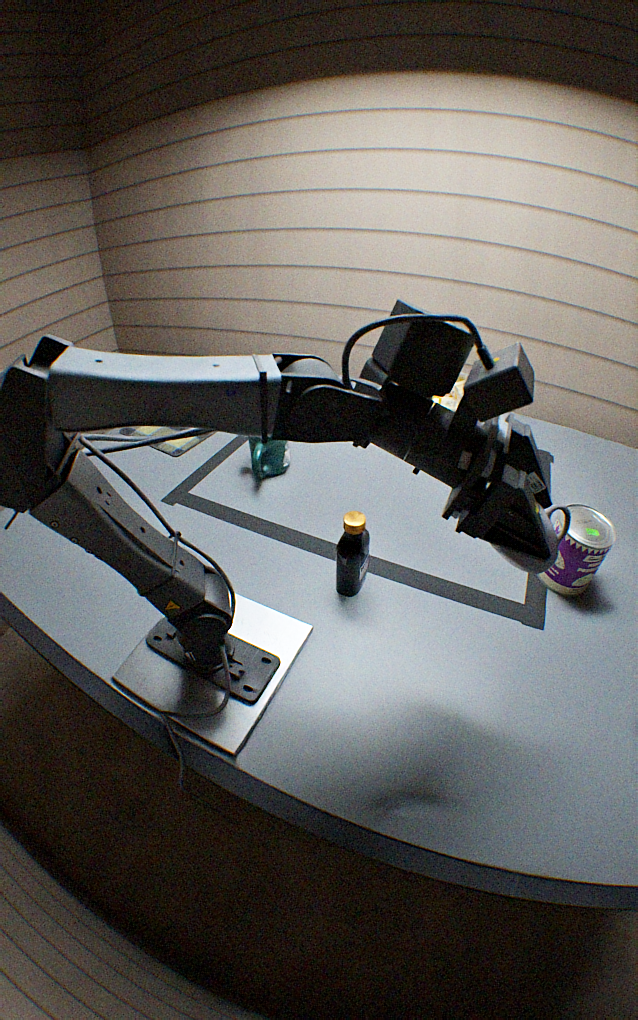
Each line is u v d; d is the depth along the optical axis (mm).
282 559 684
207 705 474
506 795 379
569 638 542
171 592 391
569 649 528
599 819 330
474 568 661
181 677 503
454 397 1001
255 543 713
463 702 482
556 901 264
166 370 276
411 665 529
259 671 504
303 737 454
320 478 856
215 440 981
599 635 540
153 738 445
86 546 328
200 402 279
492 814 363
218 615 432
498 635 558
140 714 469
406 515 765
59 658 522
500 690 490
